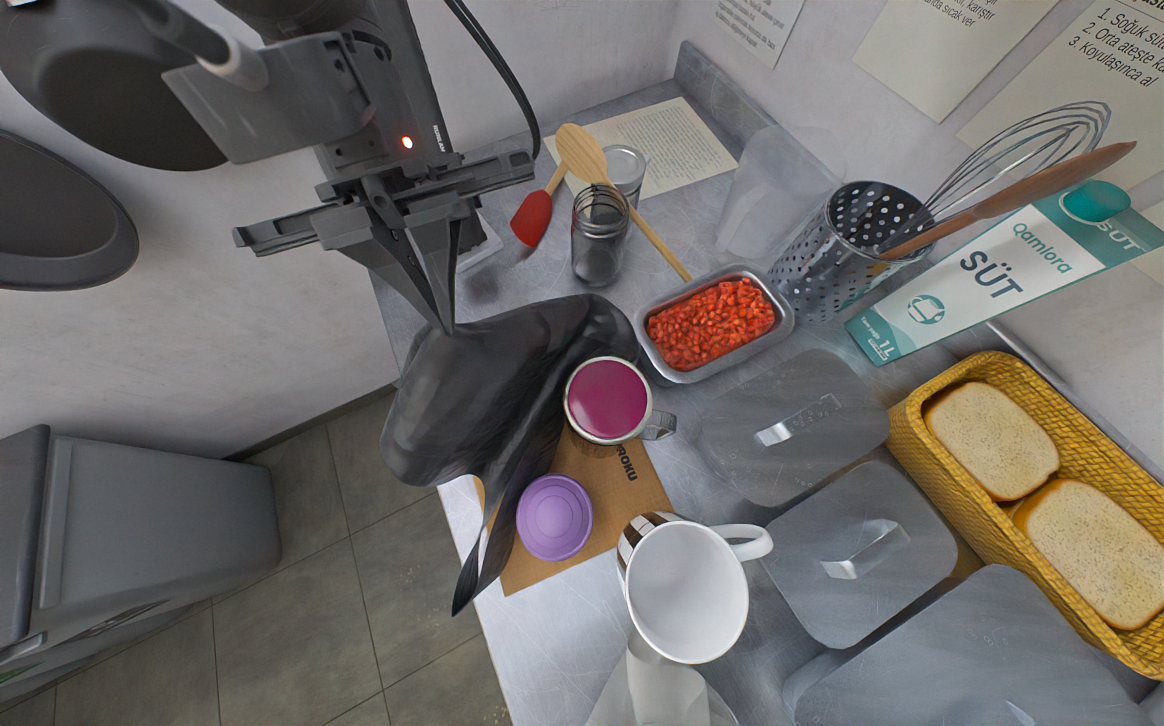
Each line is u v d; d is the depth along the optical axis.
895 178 0.463
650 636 0.270
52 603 0.637
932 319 0.386
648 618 0.305
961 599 0.314
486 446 0.376
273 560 1.132
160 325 0.717
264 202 0.615
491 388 0.276
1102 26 0.289
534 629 0.368
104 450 0.818
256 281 0.732
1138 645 0.310
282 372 1.003
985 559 0.373
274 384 1.030
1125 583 0.323
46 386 0.715
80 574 0.694
